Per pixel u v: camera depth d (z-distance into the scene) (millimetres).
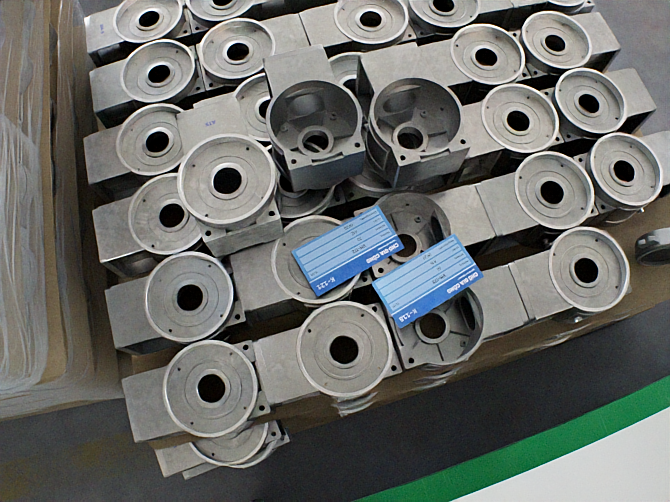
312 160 941
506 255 1153
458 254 1016
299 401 1059
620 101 1144
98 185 1092
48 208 1046
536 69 1194
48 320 973
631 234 1168
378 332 992
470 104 1125
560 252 1039
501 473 1166
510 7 1216
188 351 972
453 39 1178
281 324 1107
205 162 958
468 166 1207
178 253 1019
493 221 1041
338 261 1013
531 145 1114
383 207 1094
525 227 1037
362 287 1041
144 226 1058
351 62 1180
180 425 919
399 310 983
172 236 1051
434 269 1007
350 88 1286
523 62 1159
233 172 968
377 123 1068
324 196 1081
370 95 1118
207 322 998
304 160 936
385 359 976
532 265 1012
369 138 1017
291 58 1005
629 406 1208
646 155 1109
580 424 1198
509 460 1175
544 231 1061
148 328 976
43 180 1067
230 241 961
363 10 1223
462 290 1036
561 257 1036
